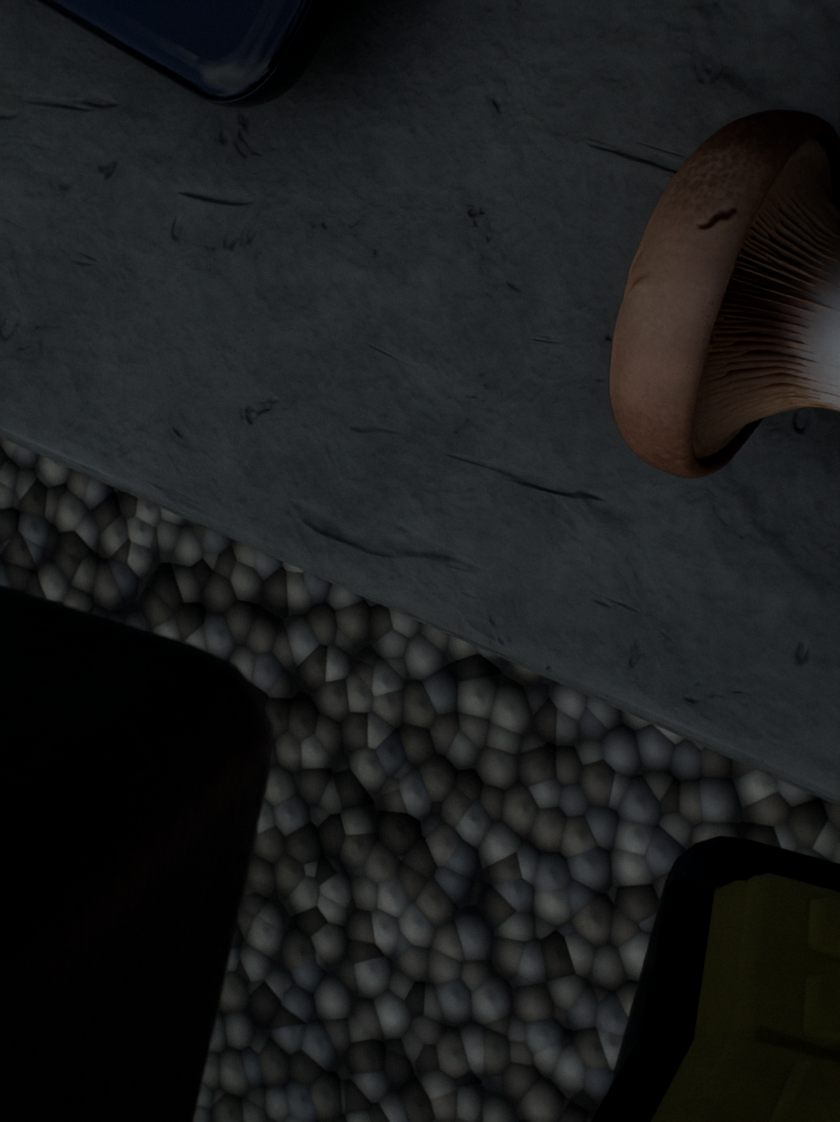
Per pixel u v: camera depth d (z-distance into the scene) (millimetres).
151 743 72
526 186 432
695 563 416
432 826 1012
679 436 362
